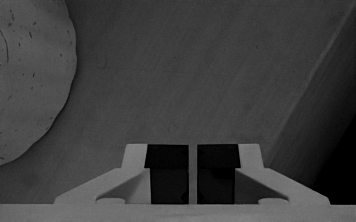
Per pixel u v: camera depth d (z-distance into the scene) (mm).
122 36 306
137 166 164
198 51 298
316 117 423
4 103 257
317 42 288
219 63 296
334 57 332
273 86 291
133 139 301
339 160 1162
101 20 309
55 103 296
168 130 298
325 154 837
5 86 251
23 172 311
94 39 309
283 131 294
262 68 292
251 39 294
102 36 308
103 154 304
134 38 305
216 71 296
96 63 308
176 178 164
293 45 290
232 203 167
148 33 304
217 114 295
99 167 304
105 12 308
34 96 275
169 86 300
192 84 298
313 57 288
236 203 165
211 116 295
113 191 152
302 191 149
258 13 294
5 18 246
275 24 293
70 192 149
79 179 305
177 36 301
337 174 1161
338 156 1163
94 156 304
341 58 367
